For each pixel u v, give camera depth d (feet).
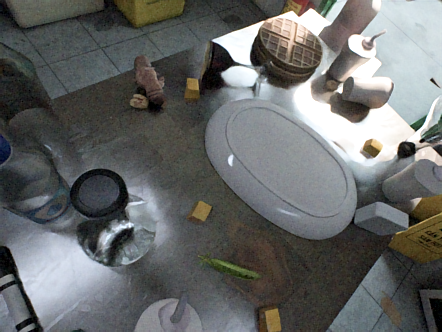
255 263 1.411
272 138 1.667
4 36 4.509
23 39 4.579
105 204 0.525
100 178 0.544
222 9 6.374
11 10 4.376
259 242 1.465
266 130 1.680
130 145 1.499
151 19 5.438
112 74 4.774
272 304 1.348
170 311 0.920
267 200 1.499
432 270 4.878
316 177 1.634
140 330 0.907
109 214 0.524
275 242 1.490
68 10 4.899
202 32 5.853
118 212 0.551
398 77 7.186
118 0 5.238
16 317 1.023
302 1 5.400
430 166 1.651
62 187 1.008
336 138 1.951
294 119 1.770
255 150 1.595
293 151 1.669
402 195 1.735
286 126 1.739
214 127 1.619
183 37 5.633
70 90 4.422
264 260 1.431
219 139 1.576
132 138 1.520
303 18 3.628
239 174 1.519
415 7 9.233
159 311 0.940
